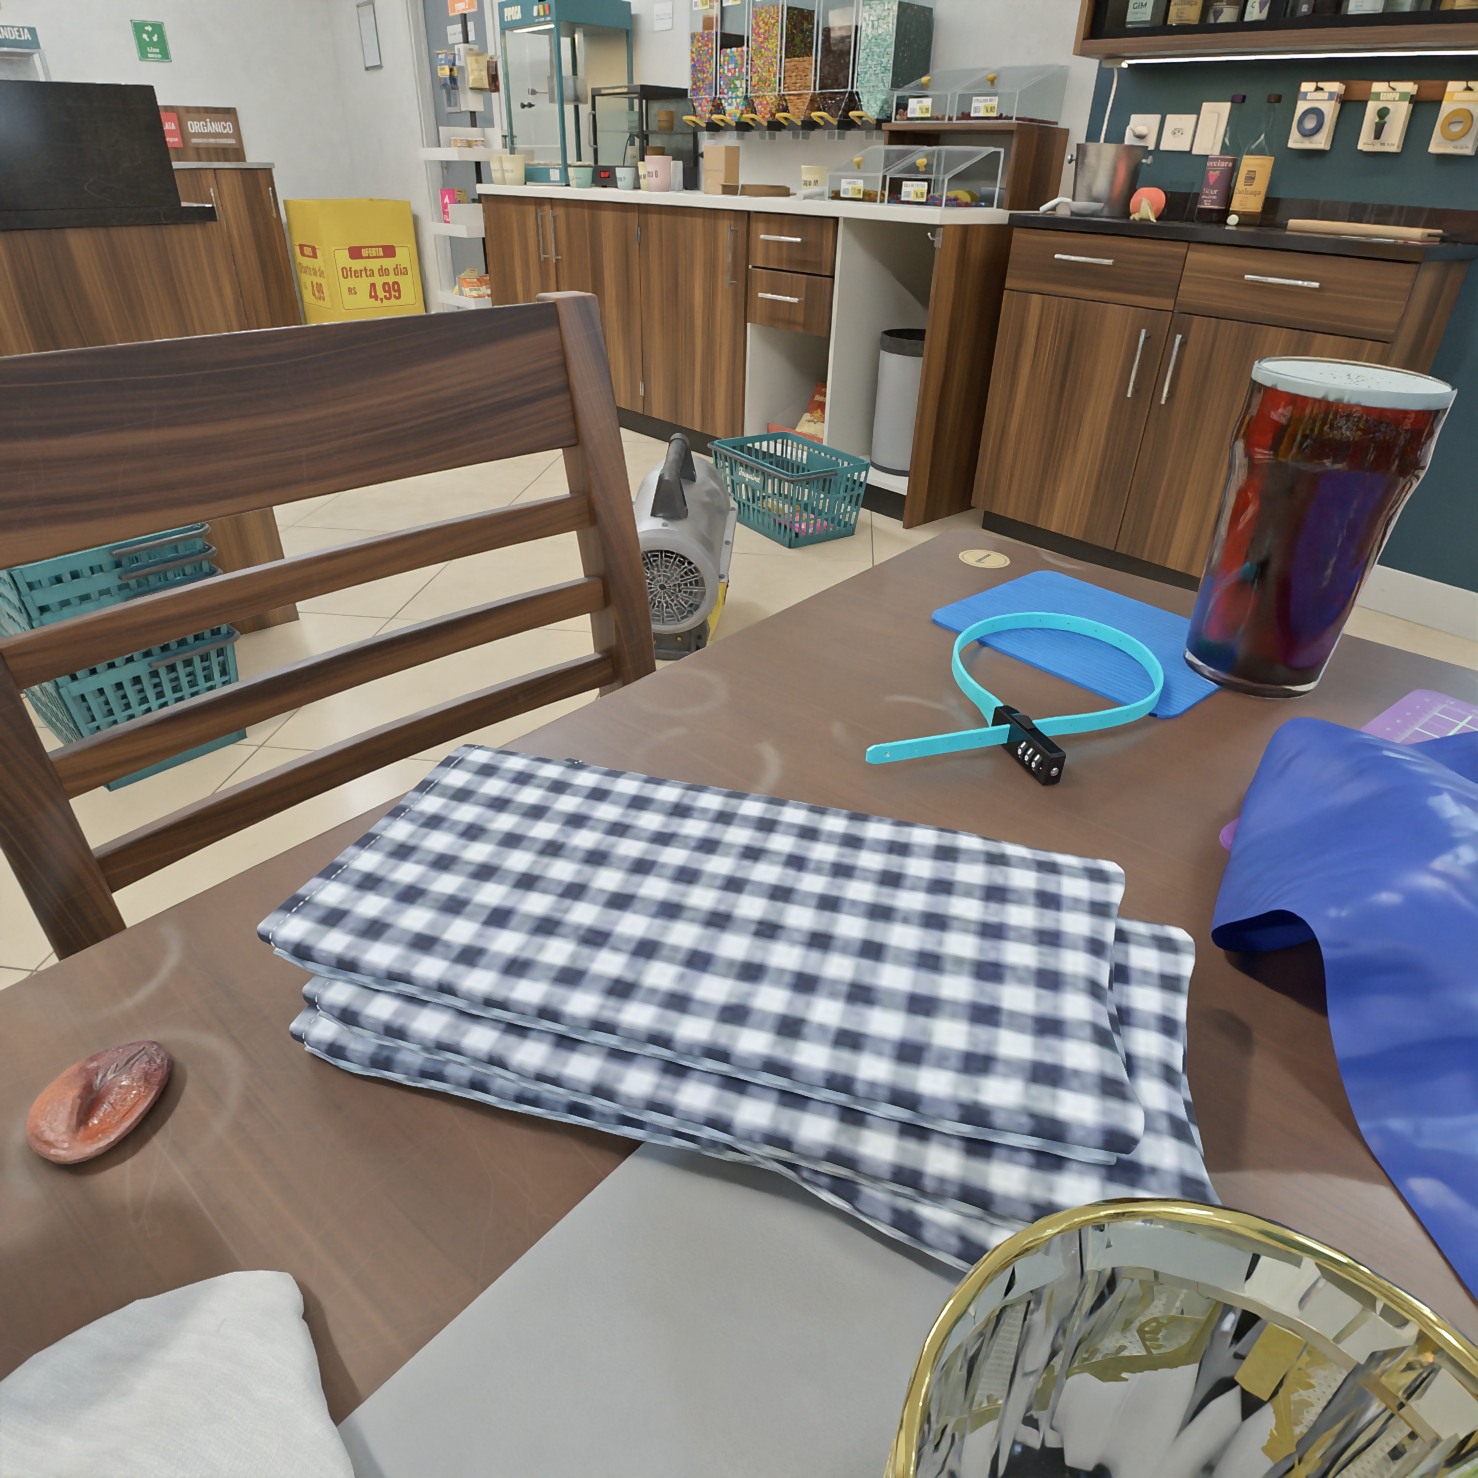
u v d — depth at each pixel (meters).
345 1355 0.198
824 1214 0.224
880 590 0.571
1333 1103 0.260
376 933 0.247
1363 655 0.513
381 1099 0.254
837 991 0.230
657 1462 0.179
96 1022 0.272
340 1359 0.197
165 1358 0.189
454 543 0.585
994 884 0.266
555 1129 0.247
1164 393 2.287
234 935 0.305
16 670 0.427
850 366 3.010
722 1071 0.219
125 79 5.157
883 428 2.993
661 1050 0.223
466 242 5.505
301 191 5.993
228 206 5.357
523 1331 0.199
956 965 0.238
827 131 3.048
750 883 0.266
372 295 5.660
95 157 1.626
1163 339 2.283
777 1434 0.184
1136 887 0.338
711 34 3.256
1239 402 2.201
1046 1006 0.226
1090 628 0.513
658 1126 0.233
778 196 3.122
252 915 0.313
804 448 3.258
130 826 1.547
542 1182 0.234
